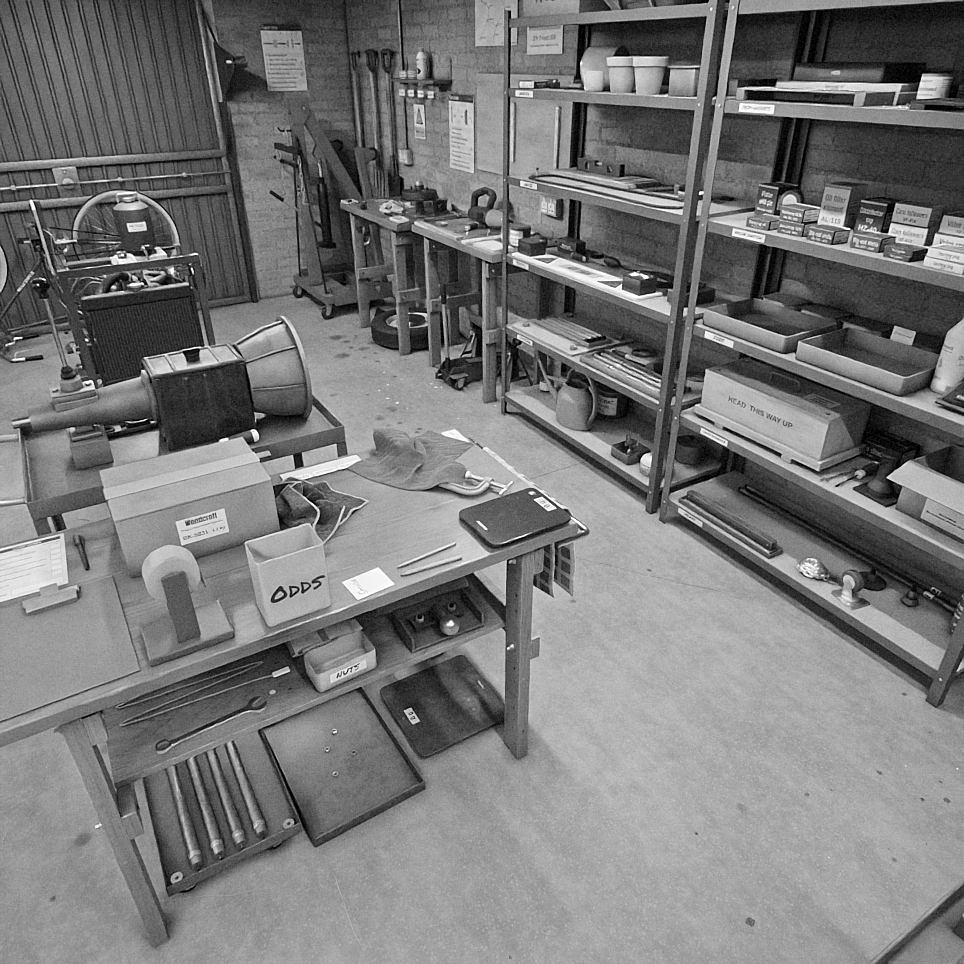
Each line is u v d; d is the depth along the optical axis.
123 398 1.885
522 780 1.980
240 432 2.057
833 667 2.337
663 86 2.767
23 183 4.795
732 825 1.860
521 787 1.961
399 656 1.763
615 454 3.295
